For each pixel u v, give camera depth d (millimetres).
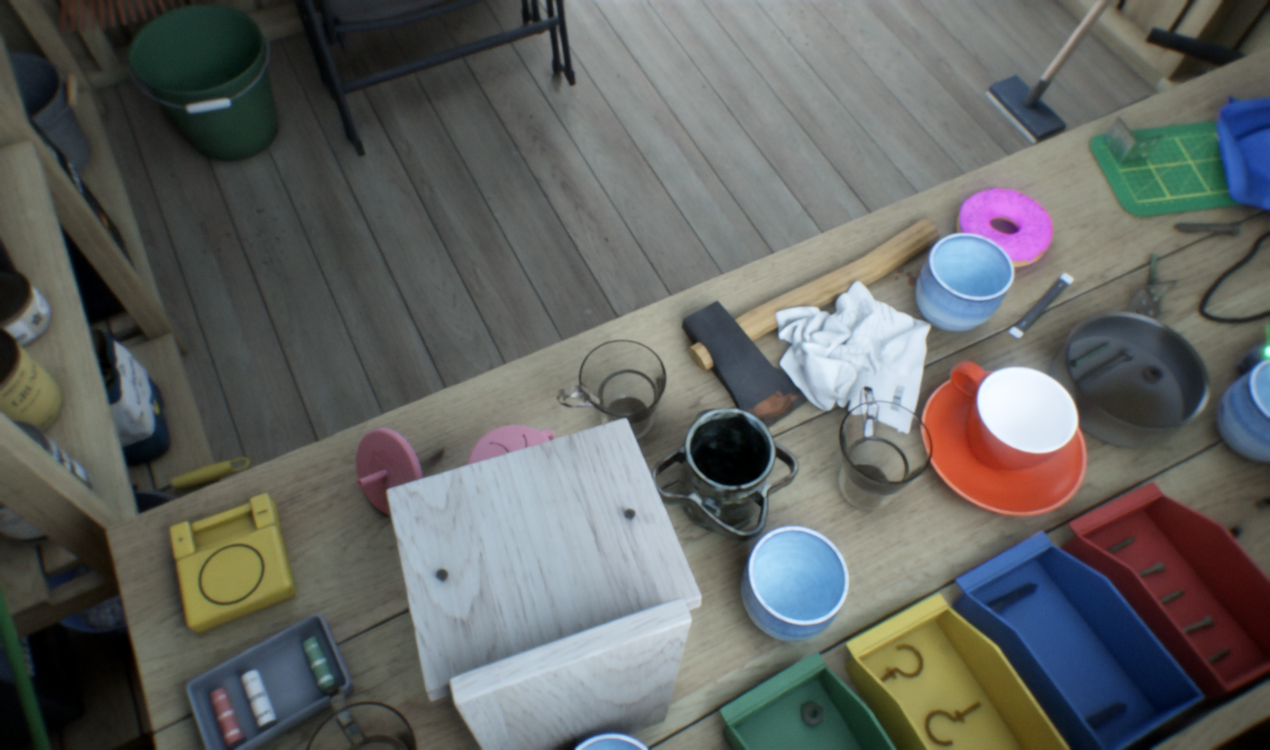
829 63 2593
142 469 1836
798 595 901
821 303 1072
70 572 1589
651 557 659
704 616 898
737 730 845
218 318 2120
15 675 859
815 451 990
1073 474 962
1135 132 1233
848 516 954
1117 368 1050
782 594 902
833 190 2361
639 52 2598
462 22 2639
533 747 748
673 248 2256
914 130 2471
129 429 1743
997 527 953
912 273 1113
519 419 1001
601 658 596
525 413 1004
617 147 2418
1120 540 947
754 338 1046
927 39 2649
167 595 898
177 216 2263
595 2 2697
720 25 2666
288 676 859
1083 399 984
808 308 1042
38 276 1393
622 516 680
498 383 1022
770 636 859
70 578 1588
